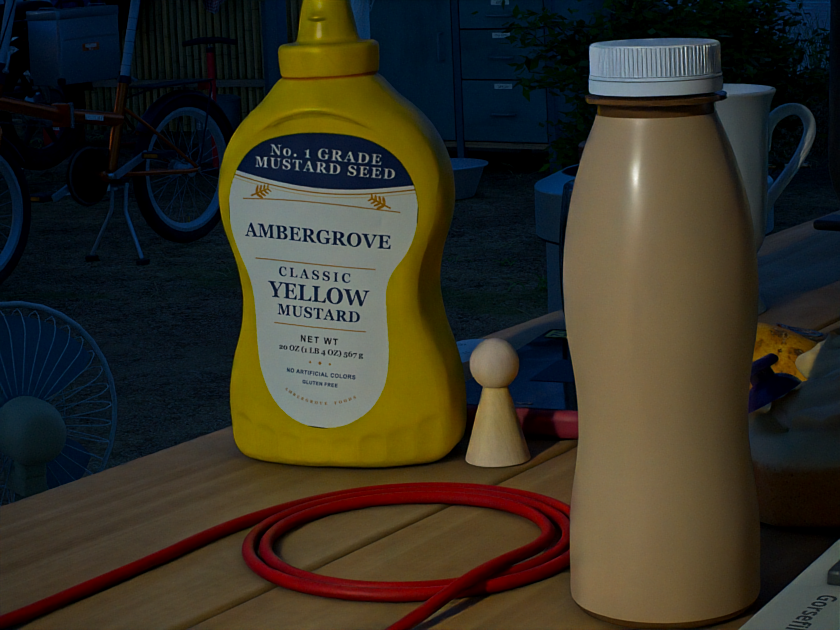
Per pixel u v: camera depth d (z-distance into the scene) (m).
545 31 8.398
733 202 0.563
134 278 6.270
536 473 0.758
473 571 0.615
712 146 0.561
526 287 5.790
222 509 0.727
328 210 0.754
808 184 7.818
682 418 0.566
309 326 0.766
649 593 0.574
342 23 0.756
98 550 0.682
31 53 8.962
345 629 0.594
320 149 0.749
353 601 0.619
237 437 0.793
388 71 8.924
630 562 0.575
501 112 8.607
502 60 8.554
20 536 0.702
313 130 0.748
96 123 6.455
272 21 6.521
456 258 6.309
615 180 0.560
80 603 0.626
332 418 0.768
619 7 6.455
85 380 4.794
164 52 10.668
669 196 0.554
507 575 0.624
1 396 2.492
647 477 0.570
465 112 8.719
